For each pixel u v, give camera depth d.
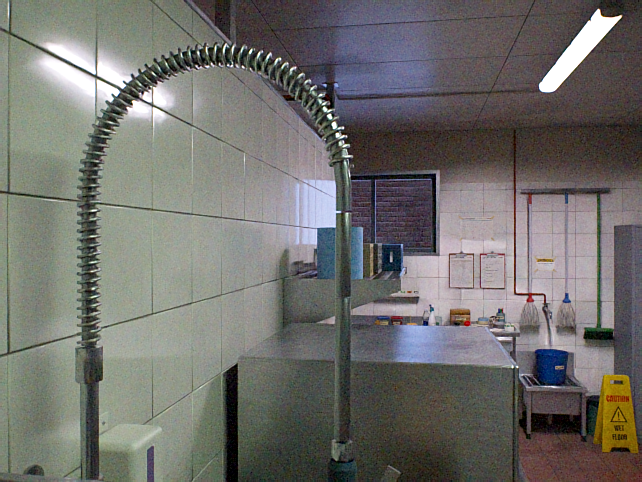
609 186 5.206
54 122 0.823
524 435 4.963
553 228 5.286
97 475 0.745
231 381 1.608
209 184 1.441
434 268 5.464
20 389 0.750
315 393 1.470
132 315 1.050
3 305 0.720
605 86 3.874
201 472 1.382
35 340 0.781
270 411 1.489
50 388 0.812
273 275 2.080
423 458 1.424
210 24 1.430
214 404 1.473
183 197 1.281
